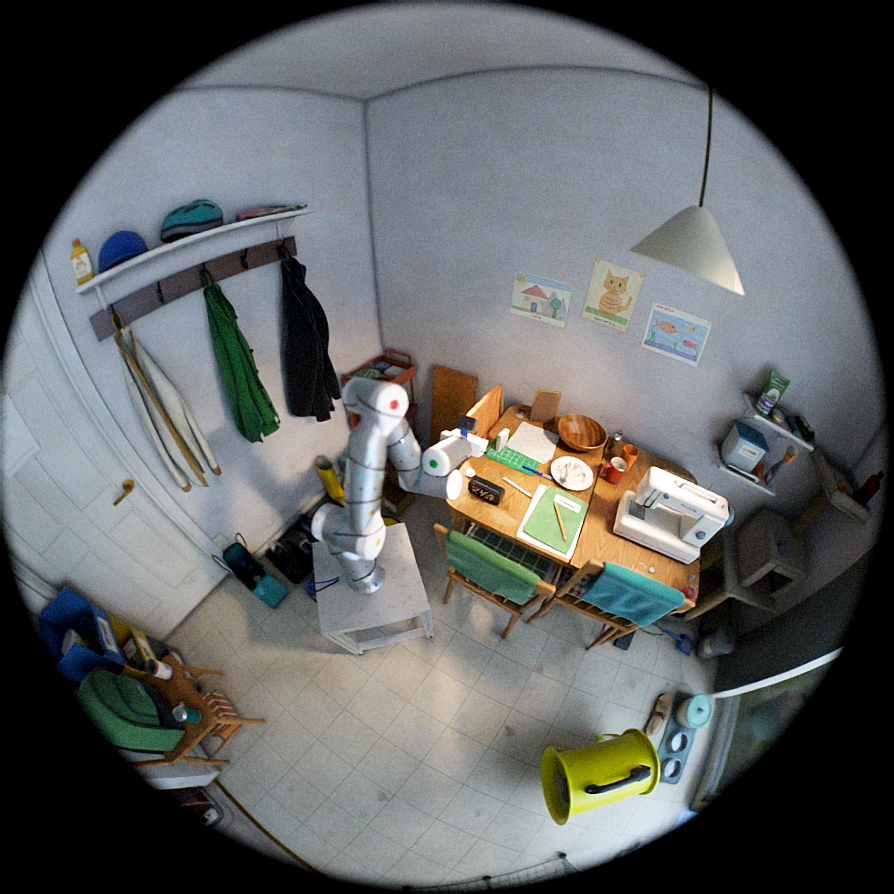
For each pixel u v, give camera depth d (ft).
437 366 5.994
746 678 2.387
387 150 3.573
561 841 1.642
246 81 1.417
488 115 2.585
